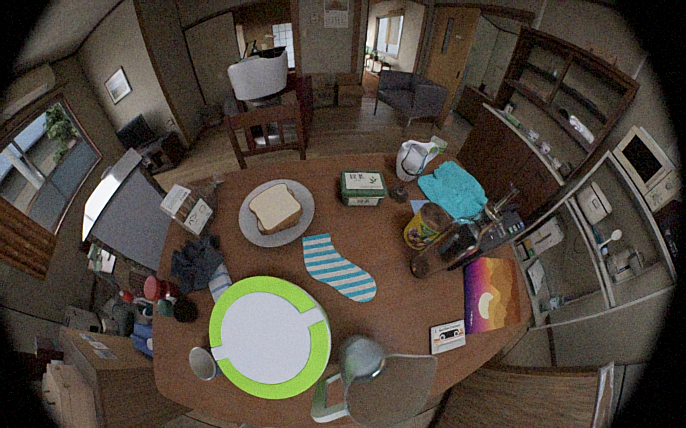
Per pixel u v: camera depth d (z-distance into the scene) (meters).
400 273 0.355
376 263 0.370
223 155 1.714
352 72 2.207
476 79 2.121
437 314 0.294
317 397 0.135
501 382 0.237
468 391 0.361
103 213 0.237
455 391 0.435
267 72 0.838
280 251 0.383
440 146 1.631
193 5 0.646
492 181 1.155
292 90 1.210
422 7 1.286
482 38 1.306
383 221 0.434
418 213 0.339
